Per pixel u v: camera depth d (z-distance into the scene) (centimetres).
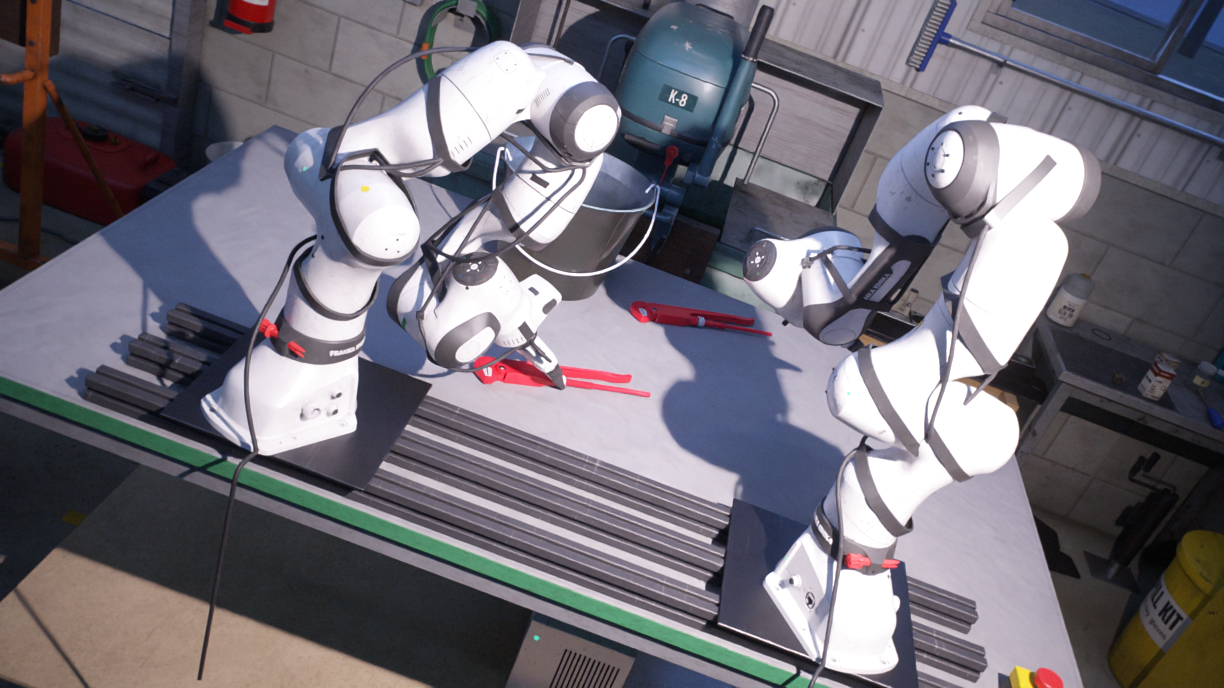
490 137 141.7
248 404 139.1
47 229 339.0
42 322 158.1
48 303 162.3
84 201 348.4
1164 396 321.5
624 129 252.7
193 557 218.4
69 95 375.4
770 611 148.8
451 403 173.9
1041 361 367.7
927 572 176.9
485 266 157.9
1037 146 123.1
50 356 152.4
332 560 229.9
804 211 303.9
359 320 146.3
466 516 146.0
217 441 146.4
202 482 150.1
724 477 181.2
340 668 207.1
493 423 166.0
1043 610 178.4
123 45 362.4
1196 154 327.5
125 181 346.5
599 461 166.6
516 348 171.5
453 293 158.0
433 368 180.6
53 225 343.9
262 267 190.0
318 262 137.0
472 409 174.3
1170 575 310.3
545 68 145.7
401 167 135.0
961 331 126.5
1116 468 381.6
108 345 158.5
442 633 222.6
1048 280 122.4
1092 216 341.7
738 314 236.3
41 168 285.7
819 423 207.1
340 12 353.9
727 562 154.8
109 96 373.0
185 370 154.7
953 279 128.5
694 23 248.7
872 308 152.4
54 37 270.3
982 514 198.1
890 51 329.7
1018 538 195.1
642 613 147.1
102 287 170.0
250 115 376.9
